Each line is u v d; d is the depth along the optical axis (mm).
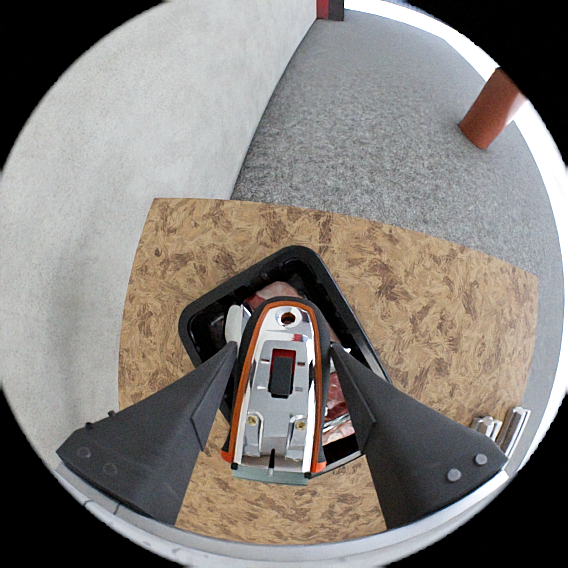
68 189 241
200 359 193
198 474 207
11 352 129
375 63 1253
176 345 239
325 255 243
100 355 392
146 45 213
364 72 1219
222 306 216
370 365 181
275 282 221
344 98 1154
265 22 616
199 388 72
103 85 194
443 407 199
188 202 268
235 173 1044
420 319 222
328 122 1116
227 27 415
